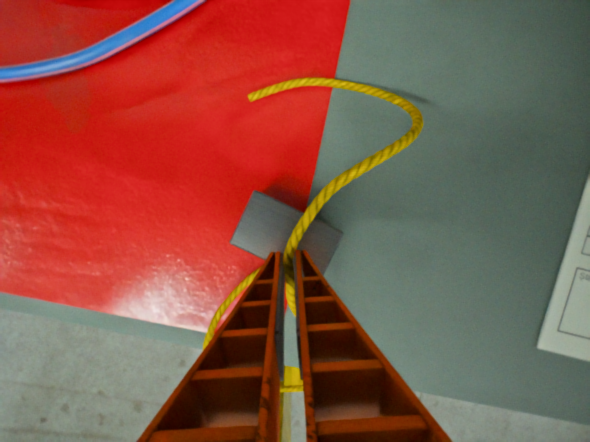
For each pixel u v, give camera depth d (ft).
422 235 0.467
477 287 0.471
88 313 0.475
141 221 0.463
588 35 0.451
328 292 0.242
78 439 3.393
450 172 0.462
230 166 0.458
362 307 0.473
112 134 0.457
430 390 0.480
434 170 0.462
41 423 3.385
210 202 0.461
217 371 0.165
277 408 0.180
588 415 0.481
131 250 0.466
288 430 1.932
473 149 0.460
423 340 0.476
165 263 0.466
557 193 0.463
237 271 0.467
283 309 0.266
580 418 0.481
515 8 0.449
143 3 0.448
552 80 0.454
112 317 0.475
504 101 0.456
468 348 0.476
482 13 0.450
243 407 0.175
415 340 0.476
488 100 0.456
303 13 0.448
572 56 0.452
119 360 3.345
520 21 0.450
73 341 3.336
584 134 0.458
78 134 0.457
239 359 0.206
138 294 0.469
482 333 0.475
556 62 0.453
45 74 0.439
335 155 0.461
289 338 0.476
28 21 0.449
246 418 0.181
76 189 0.461
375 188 0.464
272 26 0.449
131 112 0.455
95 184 0.461
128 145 0.457
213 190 0.460
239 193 0.460
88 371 3.352
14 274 0.468
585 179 0.462
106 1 0.448
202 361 0.174
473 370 0.478
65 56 0.428
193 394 0.166
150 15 0.426
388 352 0.477
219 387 0.165
